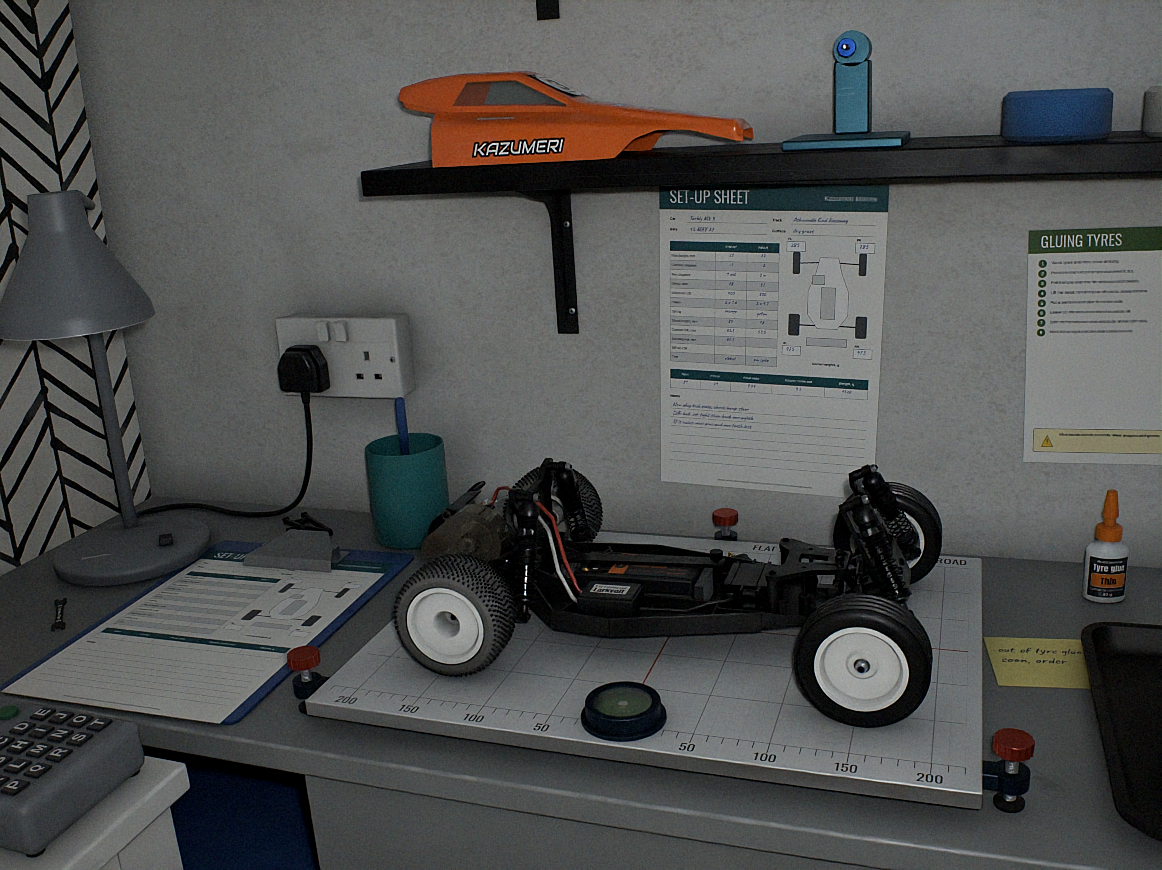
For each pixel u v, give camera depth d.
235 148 1.174
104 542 1.123
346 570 1.069
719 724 0.727
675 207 1.035
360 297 1.176
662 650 0.830
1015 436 0.994
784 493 1.083
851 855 0.652
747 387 1.063
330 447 1.245
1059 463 0.987
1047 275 0.945
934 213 0.961
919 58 0.929
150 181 1.222
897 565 0.747
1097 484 0.982
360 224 1.151
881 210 0.975
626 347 1.093
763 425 1.069
